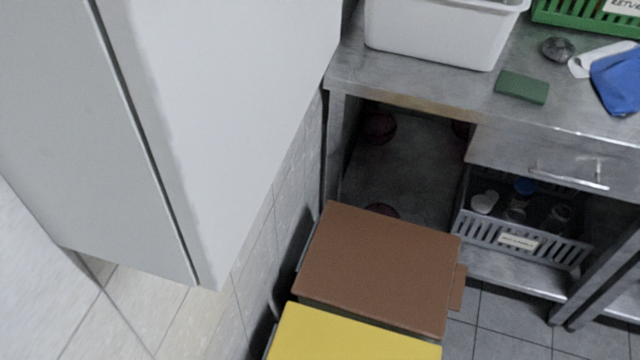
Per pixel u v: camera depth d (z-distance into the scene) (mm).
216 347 893
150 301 585
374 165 1876
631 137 1031
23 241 358
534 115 1064
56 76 224
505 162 1169
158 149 246
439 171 1866
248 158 353
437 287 1145
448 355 1646
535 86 1103
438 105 1090
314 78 485
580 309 1611
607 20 1207
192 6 223
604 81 1106
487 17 1028
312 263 1175
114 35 194
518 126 1068
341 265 1174
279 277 1279
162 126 230
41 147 278
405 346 1060
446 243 1217
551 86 1122
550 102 1090
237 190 347
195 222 294
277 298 1323
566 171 1133
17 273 361
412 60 1166
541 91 1093
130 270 520
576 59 1174
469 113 1081
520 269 1623
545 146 1097
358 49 1186
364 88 1117
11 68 229
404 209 1757
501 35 1055
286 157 1034
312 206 1486
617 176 1100
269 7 317
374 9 1096
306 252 1196
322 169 1491
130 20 186
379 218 1257
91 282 456
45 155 284
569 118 1061
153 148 246
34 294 384
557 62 1174
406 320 1095
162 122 228
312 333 1072
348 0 1237
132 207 301
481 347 1665
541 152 1113
